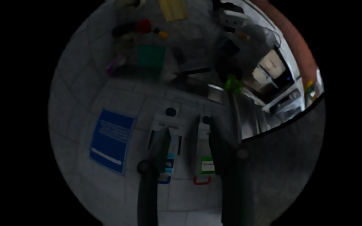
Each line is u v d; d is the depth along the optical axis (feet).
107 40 0.707
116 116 1.147
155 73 1.712
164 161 0.337
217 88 2.113
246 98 2.347
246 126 1.779
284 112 2.362
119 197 0.579
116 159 0.878
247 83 2.281
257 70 1.757
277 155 0.564
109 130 1.011
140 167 0.250
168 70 1.816
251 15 0.403
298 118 0.380
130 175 0.858
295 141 0.364
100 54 0.754
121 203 0.525
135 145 1.089
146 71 1.667
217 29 0.897
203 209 0.845
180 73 1.875
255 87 2.324
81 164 0.475
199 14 0.694
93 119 0.944
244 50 1.105
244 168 0.183
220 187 1.126
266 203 0.281
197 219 0.698
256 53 1.058
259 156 0.834
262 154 0.799
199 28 0.938
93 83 0.895
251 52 1.082
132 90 1.449
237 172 0.171
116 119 1.128
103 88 1.235
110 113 1.122
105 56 0.920
